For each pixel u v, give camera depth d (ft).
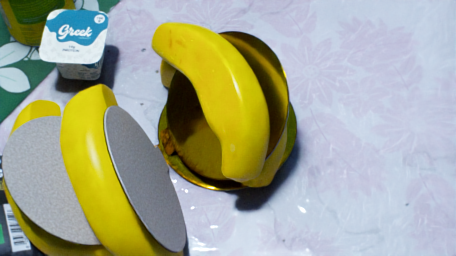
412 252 2.414
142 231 2.241
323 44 2.828
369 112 2.673
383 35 2.829
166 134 2.640
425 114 2.653
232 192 2.560
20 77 2.844
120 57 2.864
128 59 2.857
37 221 2.276
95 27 2.721
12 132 2.503
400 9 2.882
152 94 2.773
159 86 2.788
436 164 2.558
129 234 2.229
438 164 2.557
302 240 2.459
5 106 2.785
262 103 2.352
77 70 2.753
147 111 2.739
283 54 2.818
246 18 2.911
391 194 2.516
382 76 2.742
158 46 2.529
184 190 2.576
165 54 2.499
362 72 2.756
